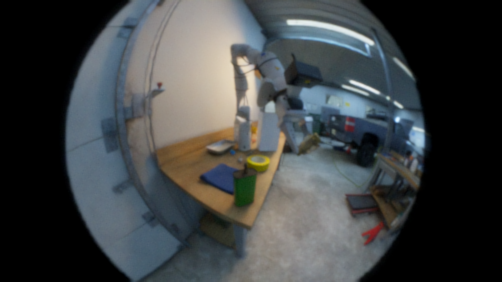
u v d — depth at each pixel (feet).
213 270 1.138
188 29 1.210
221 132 3.248
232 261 1.545
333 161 7.504
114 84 0.433
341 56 4.082
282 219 3.124
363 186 3.357
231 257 1.684
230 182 1.301
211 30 1.780
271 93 0.733
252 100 5.469
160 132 1.546
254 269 1.275
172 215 1.743
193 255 1.490
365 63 3.374
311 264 0.993
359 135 5.424
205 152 2.289
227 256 1.707
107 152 0.502
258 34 4.763
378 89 5.280
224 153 2.288
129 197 0.771
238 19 2.523
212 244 2.067
